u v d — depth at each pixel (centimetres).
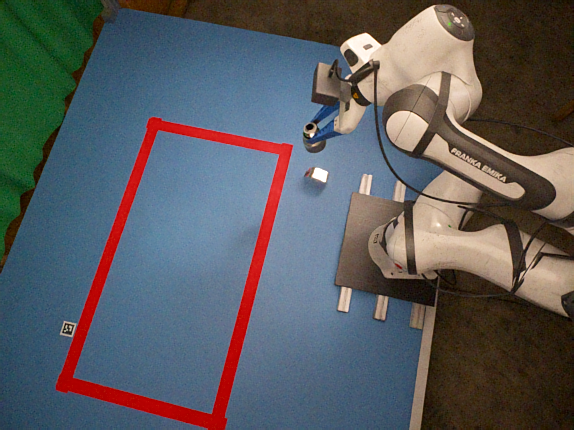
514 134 200.9
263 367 106.5
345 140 123.9
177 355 107.6
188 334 109.0
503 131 201.4
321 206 118.3
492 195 52.0
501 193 51.0
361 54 62.6
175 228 117.1
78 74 156.4
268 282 112.5
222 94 128.9
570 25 218.1
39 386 105.9
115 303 111.6
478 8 221.9
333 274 112.8
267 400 104.3
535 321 176.4
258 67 131.4
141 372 106.6
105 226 117.6
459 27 51.2
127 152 123.9
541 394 168.3
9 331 109.9
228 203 118.9
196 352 107.7
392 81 60.0
